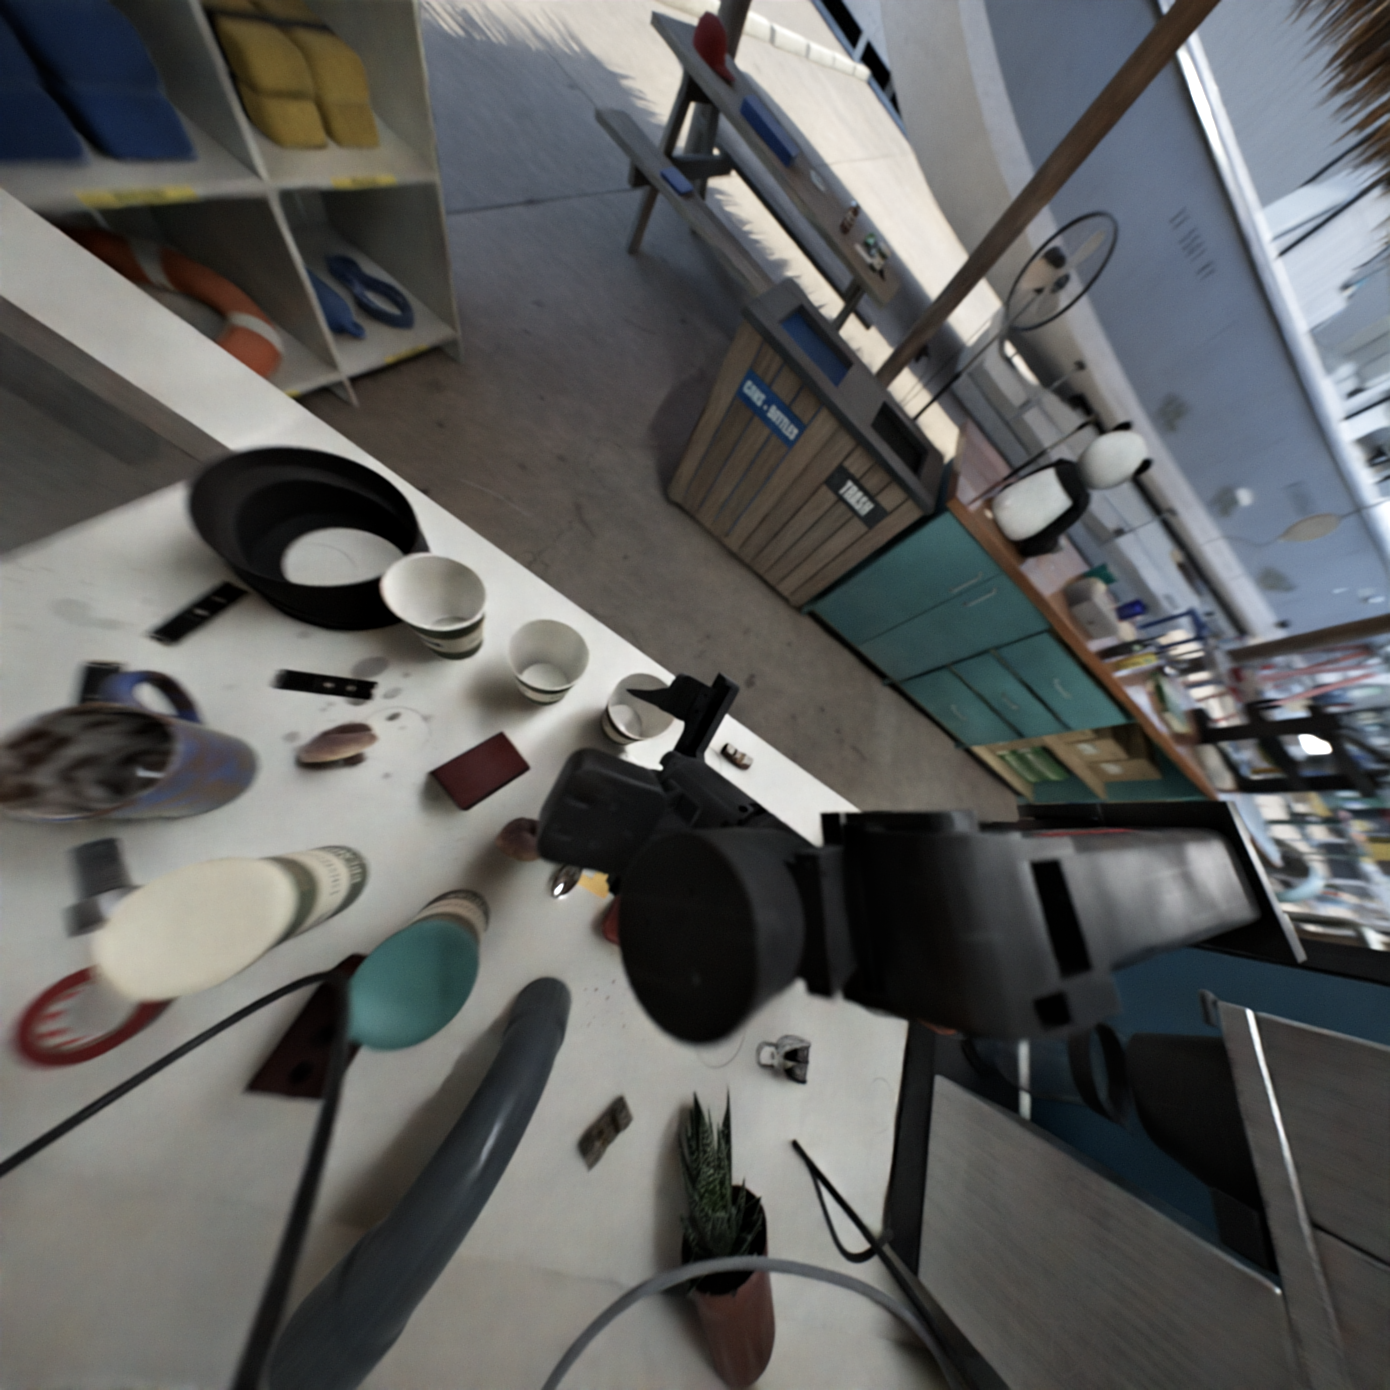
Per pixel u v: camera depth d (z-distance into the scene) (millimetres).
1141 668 1884
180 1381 190
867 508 1499
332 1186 285
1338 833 10150
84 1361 182
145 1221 234
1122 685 1639
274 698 348
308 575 388
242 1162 270
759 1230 355
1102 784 2314
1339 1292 267
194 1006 279
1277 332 3257
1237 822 209
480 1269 299
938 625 1793
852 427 1302
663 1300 349
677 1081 413
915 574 1641
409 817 370
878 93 9764
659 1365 300
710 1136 358
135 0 686
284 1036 265
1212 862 192
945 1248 421
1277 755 1905
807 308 1390
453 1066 334
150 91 702
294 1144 282
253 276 1055
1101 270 2174
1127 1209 349
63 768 250
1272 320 3224
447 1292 276
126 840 286
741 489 1668
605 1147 352
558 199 2193
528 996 347
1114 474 1207
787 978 116
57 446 453
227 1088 276
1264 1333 278
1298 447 3691
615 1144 372
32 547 305
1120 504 4893
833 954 121
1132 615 1762
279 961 305
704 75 1855
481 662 442
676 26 1868
